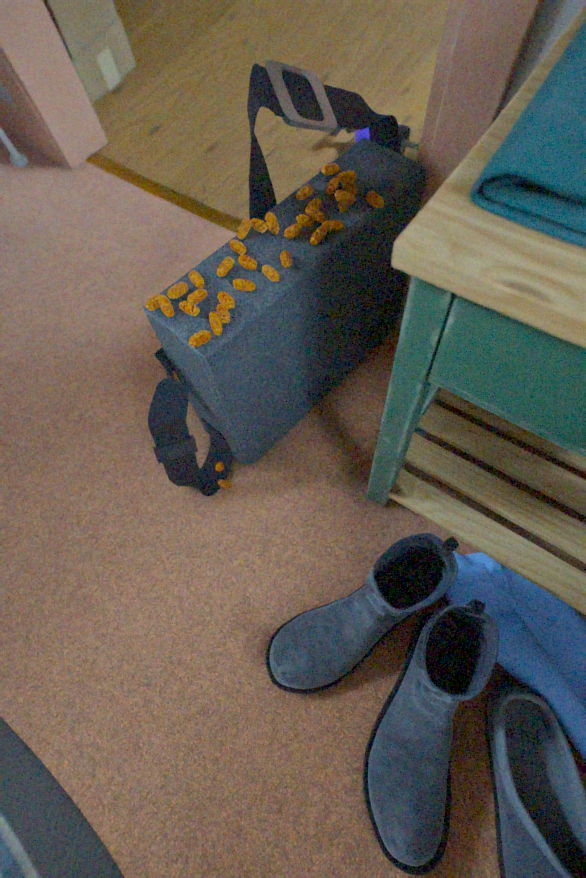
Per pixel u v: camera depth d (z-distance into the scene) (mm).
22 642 687
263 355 585
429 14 1354
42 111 1093
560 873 498
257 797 588
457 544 532
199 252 1032
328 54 1336
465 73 530
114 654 671
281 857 566
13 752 627
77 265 1038
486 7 496
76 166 1191
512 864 533
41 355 929
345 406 831
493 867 557
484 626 542
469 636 594
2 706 654
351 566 704
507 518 673
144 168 1179
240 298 529
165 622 686
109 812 595
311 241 553
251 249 563
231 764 603
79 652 675
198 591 703
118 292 993
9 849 593
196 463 728
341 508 746
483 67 520
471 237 304
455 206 318
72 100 1129
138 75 1346
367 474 770
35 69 1064
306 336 639
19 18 1031
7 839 596
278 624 674
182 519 755
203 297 524
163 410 634
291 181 1121
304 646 616
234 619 681
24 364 921
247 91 1295
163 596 703
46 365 916
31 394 887
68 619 697
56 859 583
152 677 654
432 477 760
